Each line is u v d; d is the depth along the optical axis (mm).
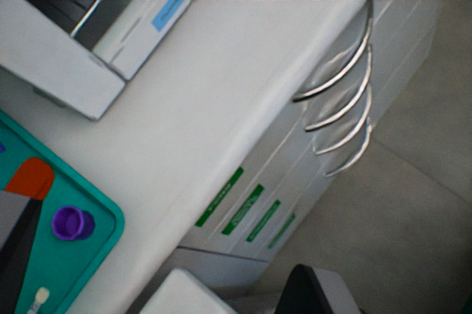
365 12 685
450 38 1426
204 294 543
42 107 627
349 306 86
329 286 90
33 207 83
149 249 564
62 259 579
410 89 1422
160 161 581
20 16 413
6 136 625
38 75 467
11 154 619
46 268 581
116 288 563
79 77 512
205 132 576
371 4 654
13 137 623
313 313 85
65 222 570
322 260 1383
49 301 572
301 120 751
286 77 570
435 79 1413
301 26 576
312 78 675
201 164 570
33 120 626
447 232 1331
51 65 472
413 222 1353
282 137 726
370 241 1367
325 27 572
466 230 1322
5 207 81
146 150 587
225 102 578
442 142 1377
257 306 843
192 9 610
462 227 1326
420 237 1342
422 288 1318
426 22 1038
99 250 553
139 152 588
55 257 581
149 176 580
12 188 610
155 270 571
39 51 451
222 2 603
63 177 598
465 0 1437
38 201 85
